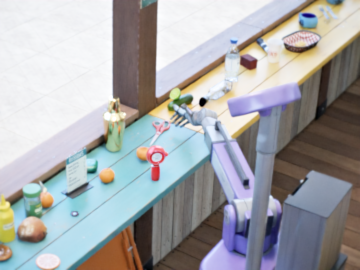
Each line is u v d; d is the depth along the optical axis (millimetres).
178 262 4119
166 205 3976
